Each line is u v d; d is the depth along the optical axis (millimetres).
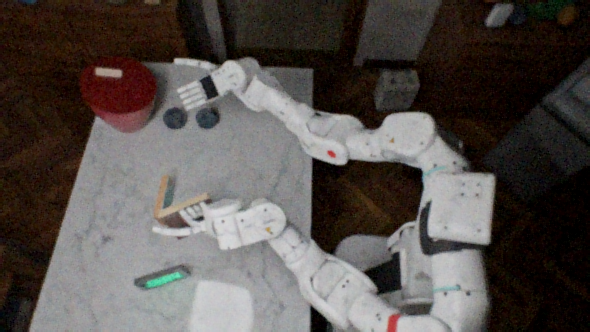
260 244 1327
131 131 1469
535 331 1910
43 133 2349
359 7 2244
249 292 1256
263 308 1235
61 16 1716
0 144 2309
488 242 620
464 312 673
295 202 1398
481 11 1884
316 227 2123
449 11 2023
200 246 1319
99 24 1752
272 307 1237
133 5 1670
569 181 2282
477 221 625
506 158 2133
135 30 1756
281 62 2637
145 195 1397
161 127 1527
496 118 2361
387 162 2312
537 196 2106
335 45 2716
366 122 2435
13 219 2105
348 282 905
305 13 2849
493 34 1818
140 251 1307
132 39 1833
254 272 1284
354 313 865
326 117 1131
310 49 2695
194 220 989
